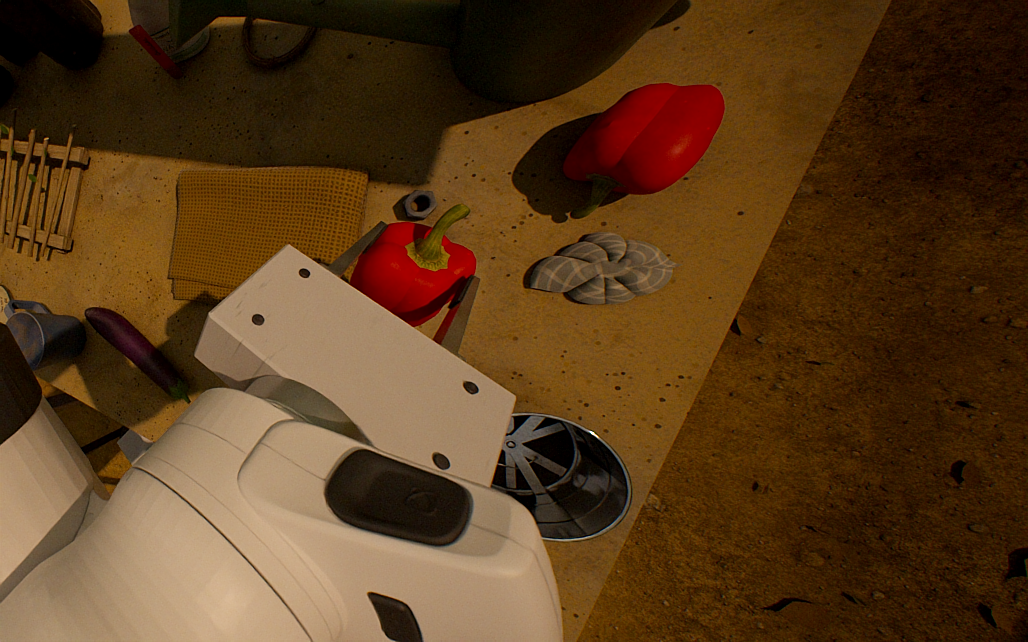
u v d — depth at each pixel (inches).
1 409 5.30
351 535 3.69
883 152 28.17
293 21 14.17
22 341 25.28
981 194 26.39
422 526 3.48
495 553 3.11
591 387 13.80
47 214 27.90
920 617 27.70
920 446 27.61
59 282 27.36
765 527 31.12
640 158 11.28
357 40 17.48
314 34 18.36
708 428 32.59
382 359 6.93
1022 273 25.65
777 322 30.73
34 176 25.75
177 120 22.30
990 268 26.22
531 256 14.57
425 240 10.08
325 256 17.50
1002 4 25.94
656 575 34.12
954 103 26.83
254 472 4.48
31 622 3.85
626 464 13.42
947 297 27.04
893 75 27.94
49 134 27.68
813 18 11.35
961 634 26.91
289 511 4.05
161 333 23.06
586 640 36.45
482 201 15.29
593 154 12.15
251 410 5.29
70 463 6.44
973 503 26.60
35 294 28.66
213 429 5.22
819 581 29.83
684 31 12.59
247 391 6.76
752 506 31.46
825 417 29.67
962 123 26.69
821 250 29.62
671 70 12.74
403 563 3.48
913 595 27.84
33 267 28.72
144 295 23.66
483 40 12.65
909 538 27.86
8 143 27.34
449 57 15.77
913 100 27.56
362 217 17.28
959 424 26.84
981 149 26.38
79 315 26.44
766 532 31.10
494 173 15.10
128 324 23.03
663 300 12.91
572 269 13.48
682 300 12.71
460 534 3.36
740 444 31.77
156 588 3.94
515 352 14.85
